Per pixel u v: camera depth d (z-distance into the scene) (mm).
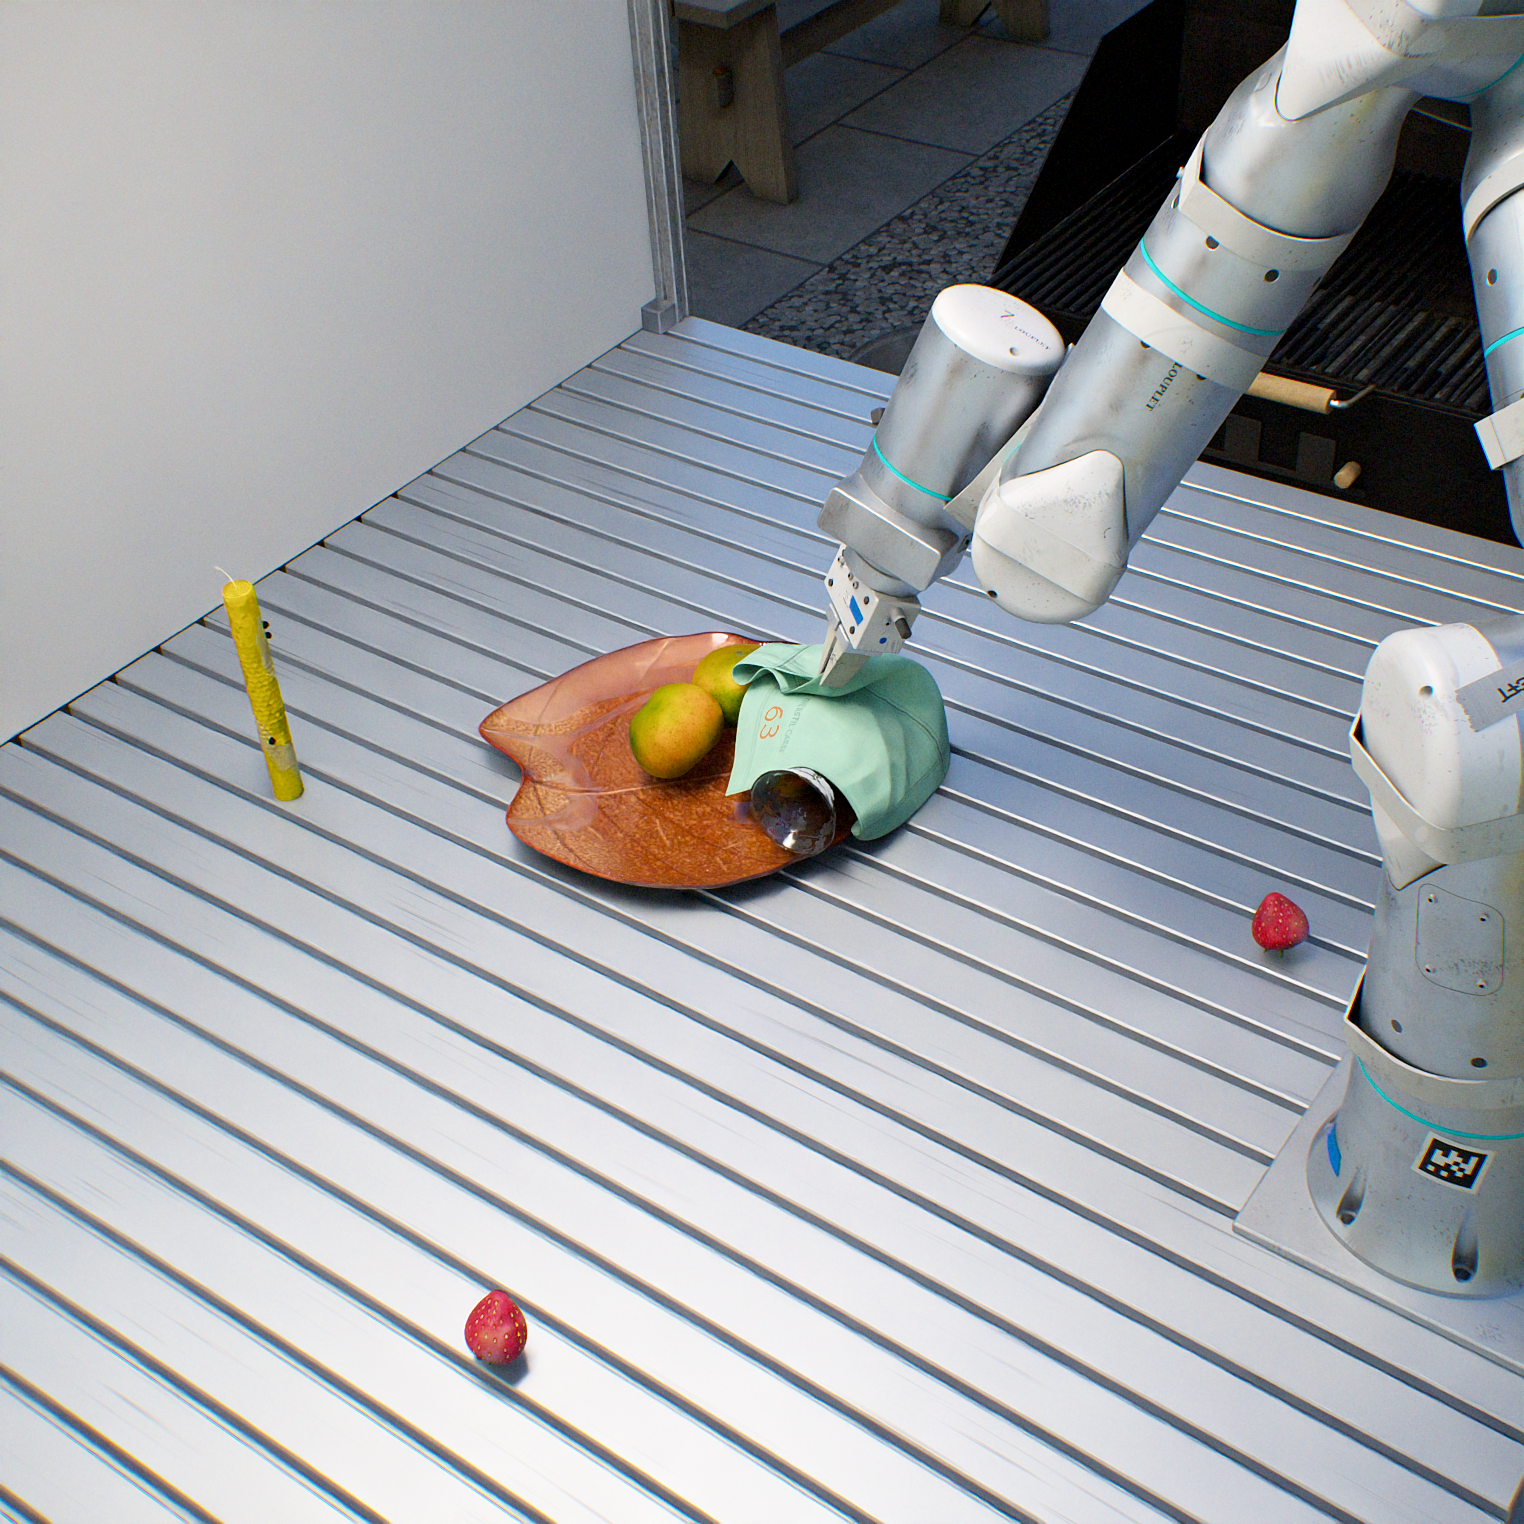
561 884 1644
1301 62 1166
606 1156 1423
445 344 2115
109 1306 1356
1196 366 1268
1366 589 1891
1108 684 1803
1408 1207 1285
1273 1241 1330
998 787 1704
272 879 1667
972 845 1650
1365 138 1183
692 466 2131
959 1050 1480
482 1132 1447
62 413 1767
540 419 2224
